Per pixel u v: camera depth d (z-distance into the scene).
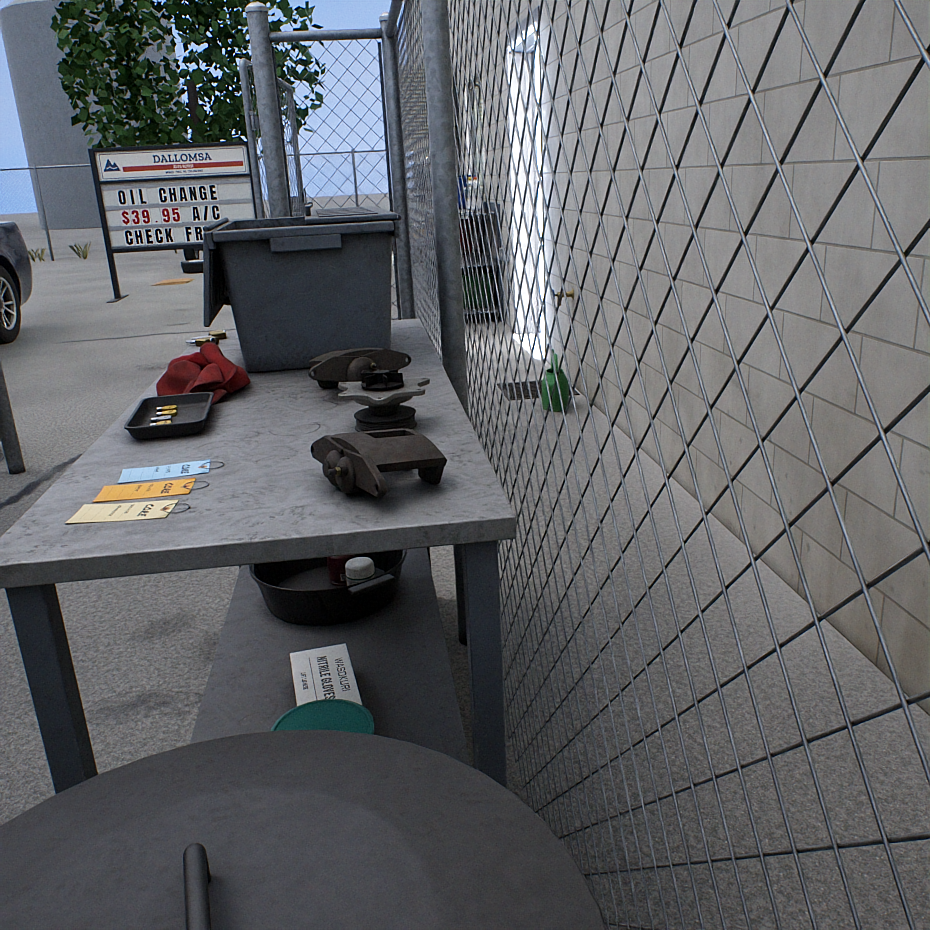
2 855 0.701
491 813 0.722
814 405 2.360
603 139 0.807
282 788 0.739
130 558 0.943
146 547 0.951
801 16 2.253
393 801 0.724
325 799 0.723
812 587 2.460
